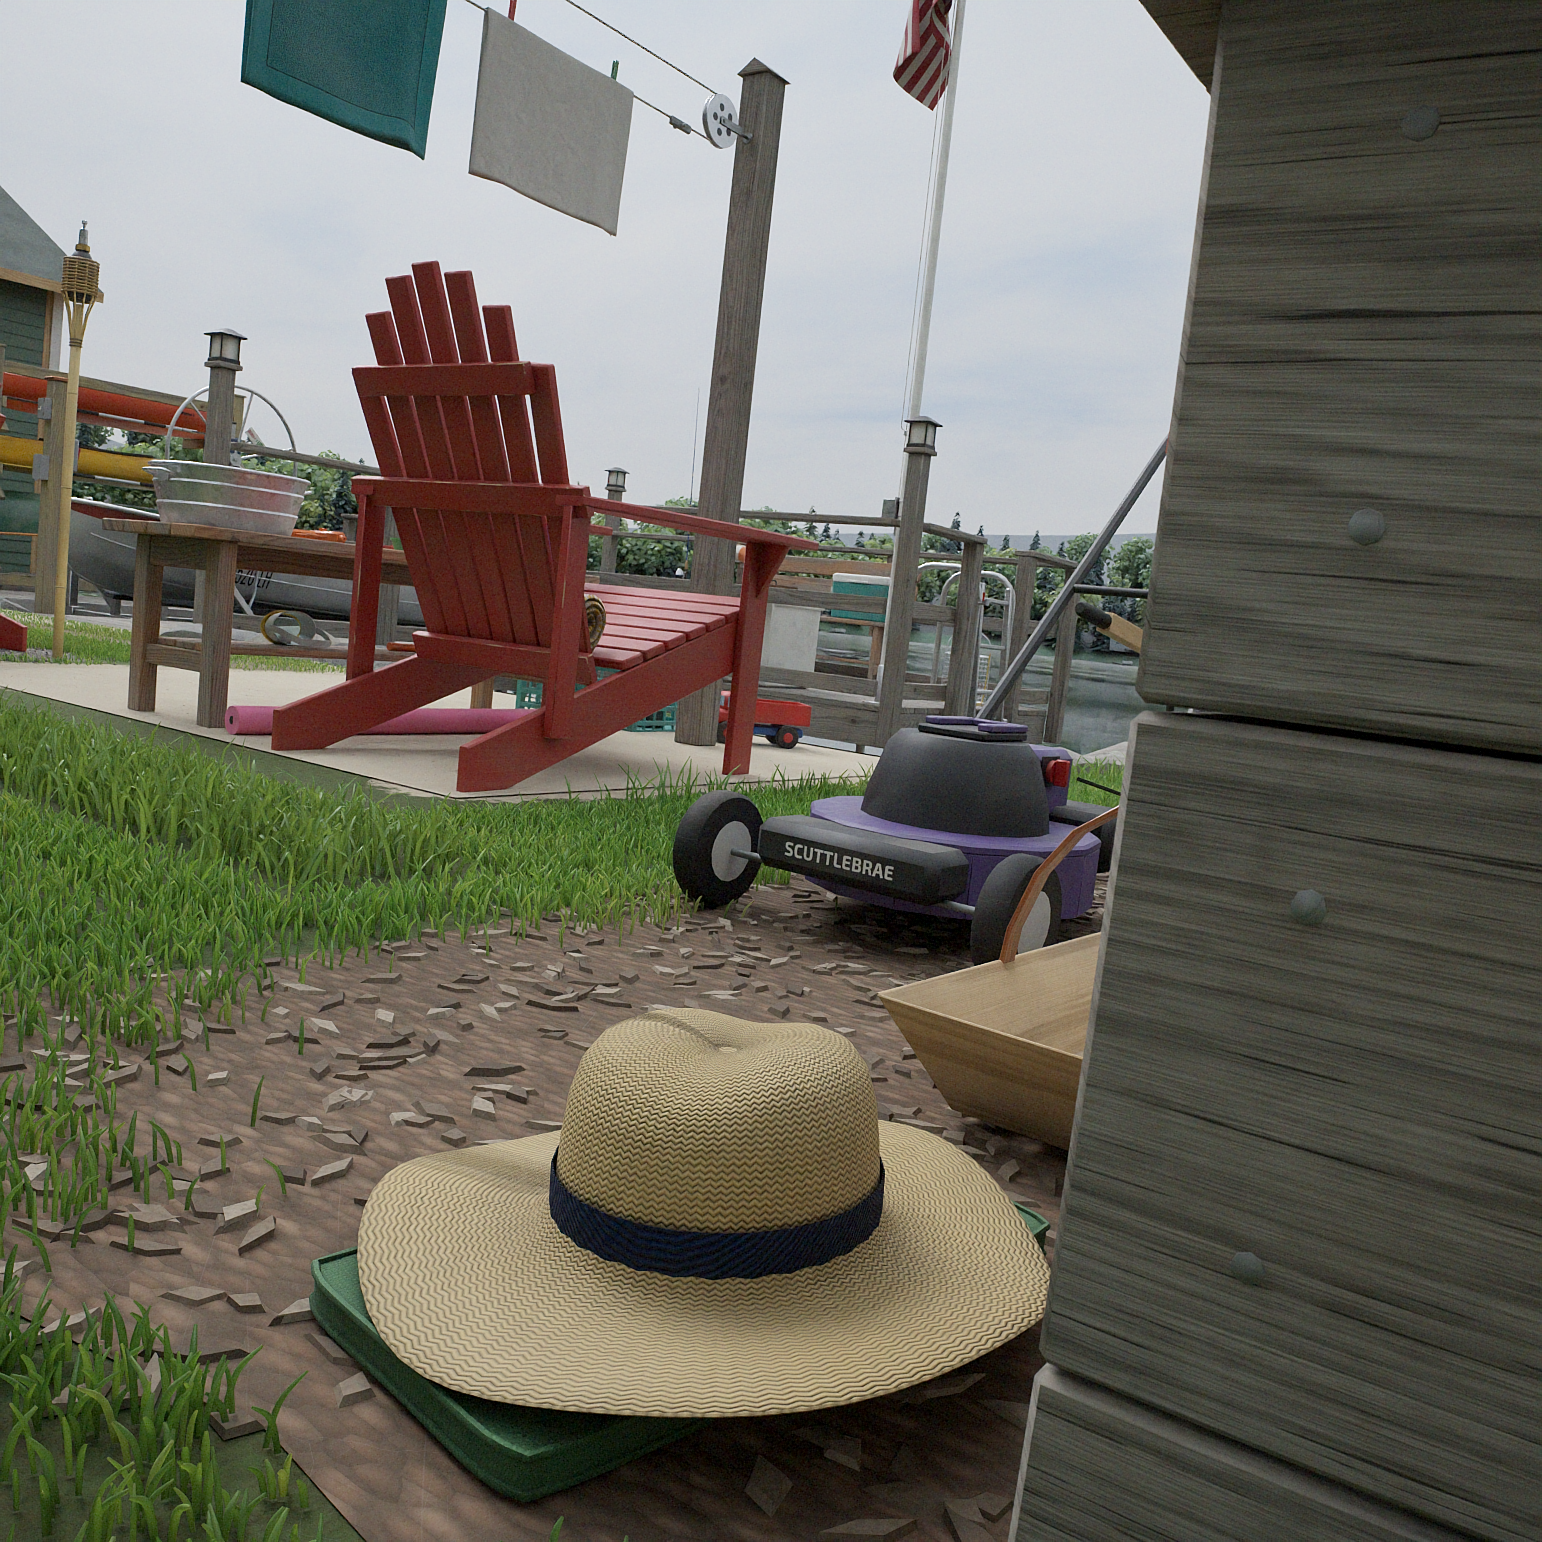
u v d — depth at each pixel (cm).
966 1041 95.6
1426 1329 28.9
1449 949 28.5
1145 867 32.4
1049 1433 34.3
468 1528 51.1
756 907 171.6
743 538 294.4
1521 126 27.0
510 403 250.7
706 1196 62.4
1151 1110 32.5
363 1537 49.9
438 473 269.7
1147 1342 32.7
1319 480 29.7
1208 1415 31.8
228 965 117.3
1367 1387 29.7
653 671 282.6
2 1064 90.5
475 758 240.8
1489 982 28.0
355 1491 52.5
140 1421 54.2
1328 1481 30.7
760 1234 62.6
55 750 183.9
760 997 130.6
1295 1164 30.5
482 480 265.0
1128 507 236.3
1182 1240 32.1
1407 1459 29.2
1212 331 30.9
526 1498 52.4
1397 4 28.2
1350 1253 29.8
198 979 109.0
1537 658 27.3
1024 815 162.8
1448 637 28.3
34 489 1254.6
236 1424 55.1
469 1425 53.9
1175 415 31.7
